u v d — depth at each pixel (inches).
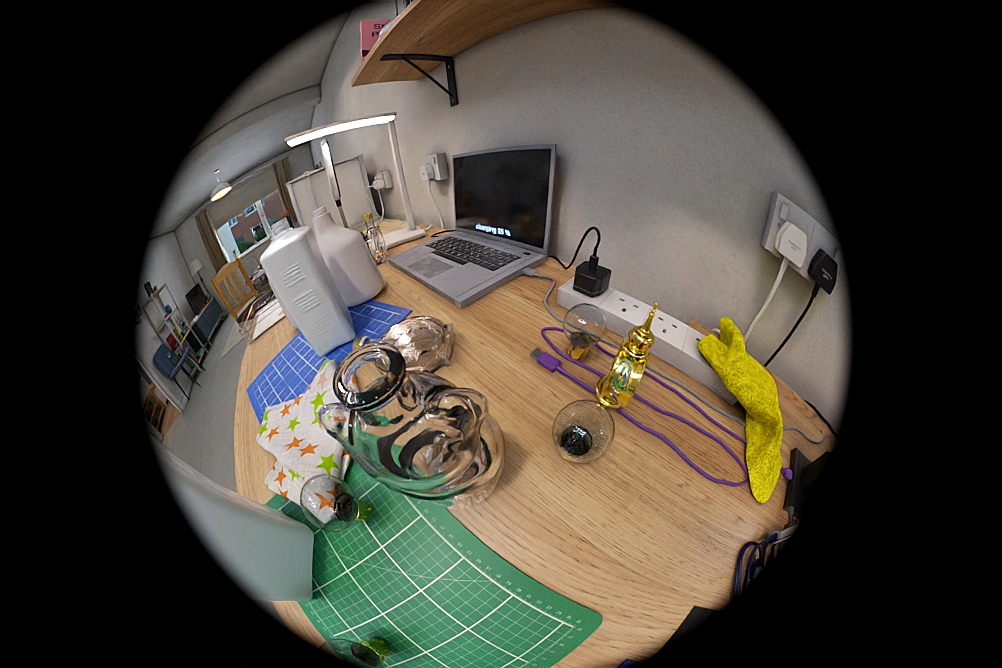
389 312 13.92
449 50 8.88
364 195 36.29
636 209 11.61
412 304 14.50
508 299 13.91
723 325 8.28
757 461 3.80
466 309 13.50
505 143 15.22
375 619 2.33
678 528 3.98
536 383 9.30
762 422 4.67
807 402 4.08
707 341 7.60
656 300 13.99
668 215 10.15
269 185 86.20
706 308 10.98
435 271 16.54
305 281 8.59
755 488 3.26
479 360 10.50
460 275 15.65
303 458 5.85
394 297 15.46
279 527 3.07
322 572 3.25
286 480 5.48
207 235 57.98
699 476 5.06
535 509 5.70
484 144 16.64
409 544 4.82
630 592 2.82
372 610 2.61
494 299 14.03
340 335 11.32
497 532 5.24
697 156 6.38
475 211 20.40
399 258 19.71
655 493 5.23
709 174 6.50
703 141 5.44
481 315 12.95
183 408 31.39
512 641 2.12
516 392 9.07
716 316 10.54
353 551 4.29
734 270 8.20
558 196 15.38
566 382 9.18
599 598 2.99
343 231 11.95
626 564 3.68
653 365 9.20
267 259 6.67
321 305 9.76
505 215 18.05
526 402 8.69
